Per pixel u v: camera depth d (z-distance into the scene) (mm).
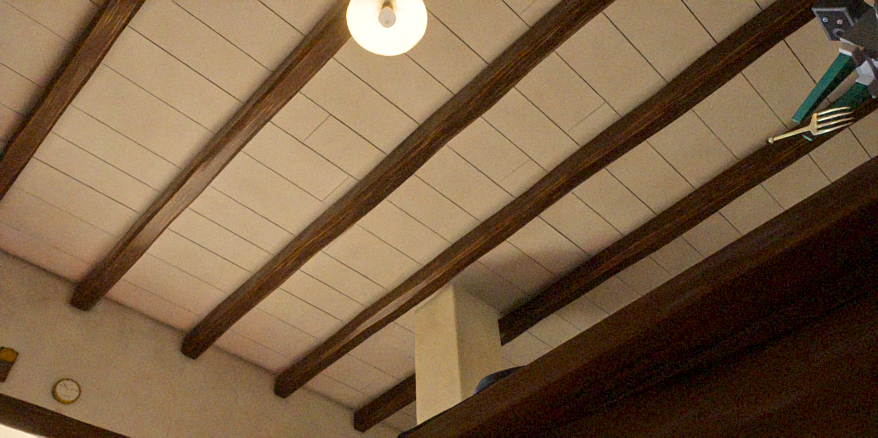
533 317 3747
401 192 3276
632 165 3233
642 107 2947
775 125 3114
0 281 3306
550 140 3109
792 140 3057
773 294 538
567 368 598
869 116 3108
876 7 776
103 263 3389
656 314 558
